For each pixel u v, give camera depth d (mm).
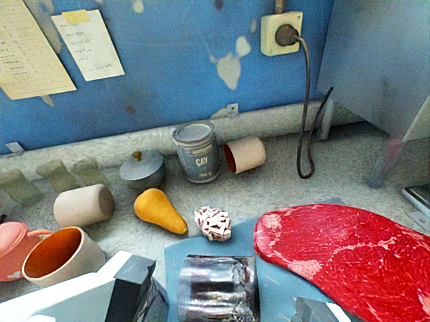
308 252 303
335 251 300
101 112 505
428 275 264
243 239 353
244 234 361
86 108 495
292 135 587
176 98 507
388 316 237
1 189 568
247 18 419
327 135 543
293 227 339
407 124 290
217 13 408
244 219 385
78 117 506
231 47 450
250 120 549
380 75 318
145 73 462
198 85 494
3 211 496
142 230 398
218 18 413
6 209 500
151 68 457
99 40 408
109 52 423
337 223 334
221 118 538
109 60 432
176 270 326
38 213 474
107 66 439
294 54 476
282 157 516
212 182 478
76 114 501
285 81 514
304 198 406
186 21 410
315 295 275
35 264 304
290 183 443
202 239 364
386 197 382
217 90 508
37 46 403
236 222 382
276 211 371
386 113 319
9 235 325
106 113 509
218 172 495
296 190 425
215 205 423
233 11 409
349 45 369
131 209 445
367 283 264
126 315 61
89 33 399
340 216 345
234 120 543
